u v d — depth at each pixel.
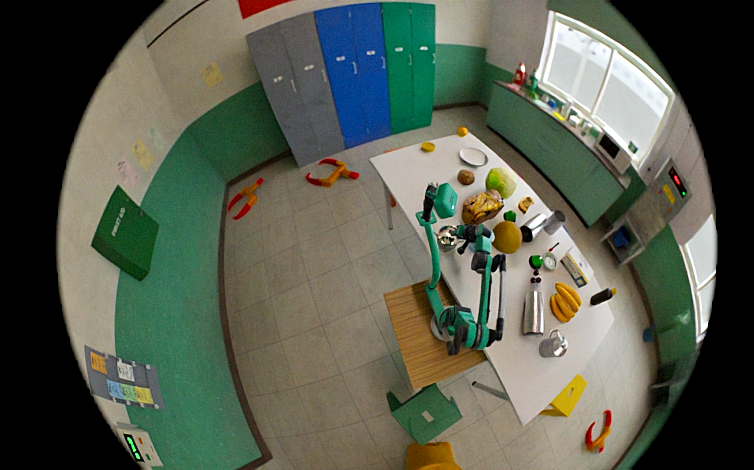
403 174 1.104
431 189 0.563
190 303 1.086
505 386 0.576
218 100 1.389
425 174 1.095
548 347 0.561
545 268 0.782
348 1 1.053
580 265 0.694
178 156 1.238
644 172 0.796
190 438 0.380
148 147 0.748
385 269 1.650
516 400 0.537
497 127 2.352
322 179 2.098
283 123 1.757
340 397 1.194
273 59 1.133
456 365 0.713
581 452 0.507
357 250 1.749
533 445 0.784
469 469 0.799
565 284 0.674
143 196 0.740
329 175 2.235
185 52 0.610
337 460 0.921
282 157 2.513
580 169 1.438
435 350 0.753
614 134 0.954
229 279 1.694
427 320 0.815
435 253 0.632
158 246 0.879
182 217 1.257
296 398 1.183
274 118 2.000
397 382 1.235
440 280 0.893
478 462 0.822
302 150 2.149
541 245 0.839
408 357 0.749
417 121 2.463
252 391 1.185
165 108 0.883
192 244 1.339
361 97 1.895
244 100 1.593
